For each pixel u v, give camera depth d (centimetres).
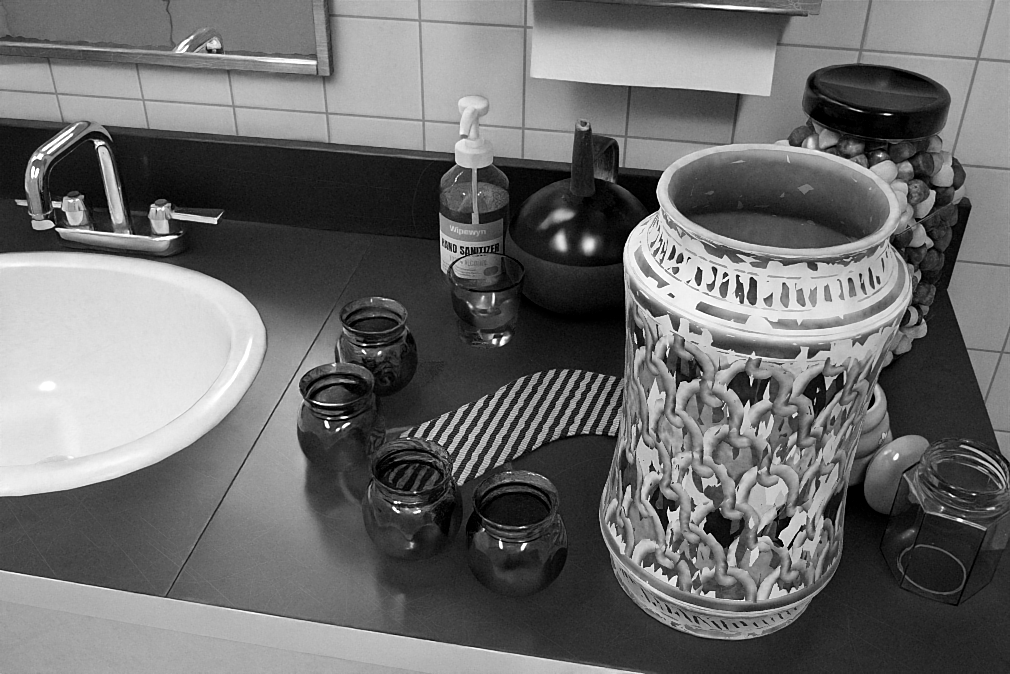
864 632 69.7
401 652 70.3
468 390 92.1
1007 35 93.5
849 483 78.6
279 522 78.3
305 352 96.8
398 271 109.1
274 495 80.7
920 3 93.4
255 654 73.9
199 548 76.0
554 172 107.4
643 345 60.3
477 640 69.1
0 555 75.1
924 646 68.7
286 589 72.7
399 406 90.1
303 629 71.0
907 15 94.2
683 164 61.7
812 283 54.0
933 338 99.2
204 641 74.2
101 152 106.6
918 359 96.3
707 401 58.1
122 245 111.3
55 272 109.1
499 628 70.0
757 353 54.7
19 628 77.9
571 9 94.5
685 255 56.5
